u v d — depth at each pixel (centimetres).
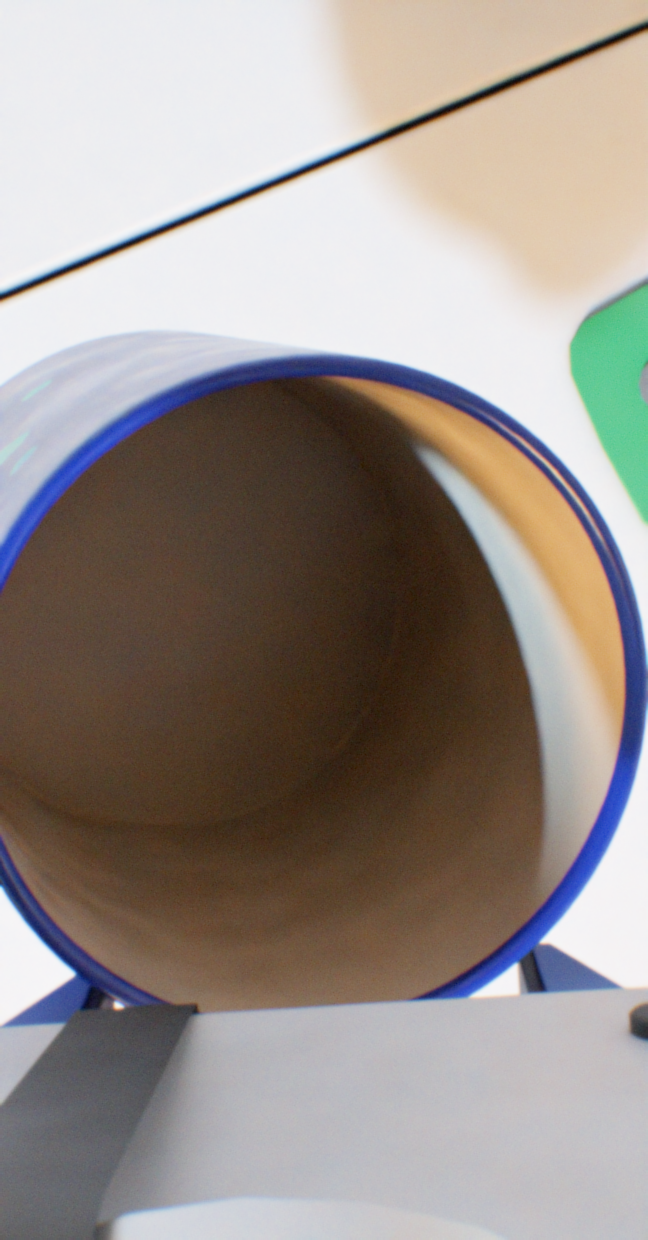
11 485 26.2
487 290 46.0
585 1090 17.9
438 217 46.0
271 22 46.2
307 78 46.2
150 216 46.2
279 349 26.4
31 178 46.3
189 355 27.3
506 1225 15.4
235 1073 18.8
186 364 26.3
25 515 24.6
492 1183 16.1
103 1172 13.9
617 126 45.9
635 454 45.6
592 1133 17.0
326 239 46.1
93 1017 20.1
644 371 45.5
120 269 46.2
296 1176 16.5
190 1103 18.2
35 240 46.3
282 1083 18.5
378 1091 18.2
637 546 45.8
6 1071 19.3
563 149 46.0
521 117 46.0
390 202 46.1
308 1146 17.1
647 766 45.7
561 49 46.0
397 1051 19.1
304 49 46.2
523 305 45.9
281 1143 17.2
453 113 46.1
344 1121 17.6
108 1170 14.0
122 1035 19.0
